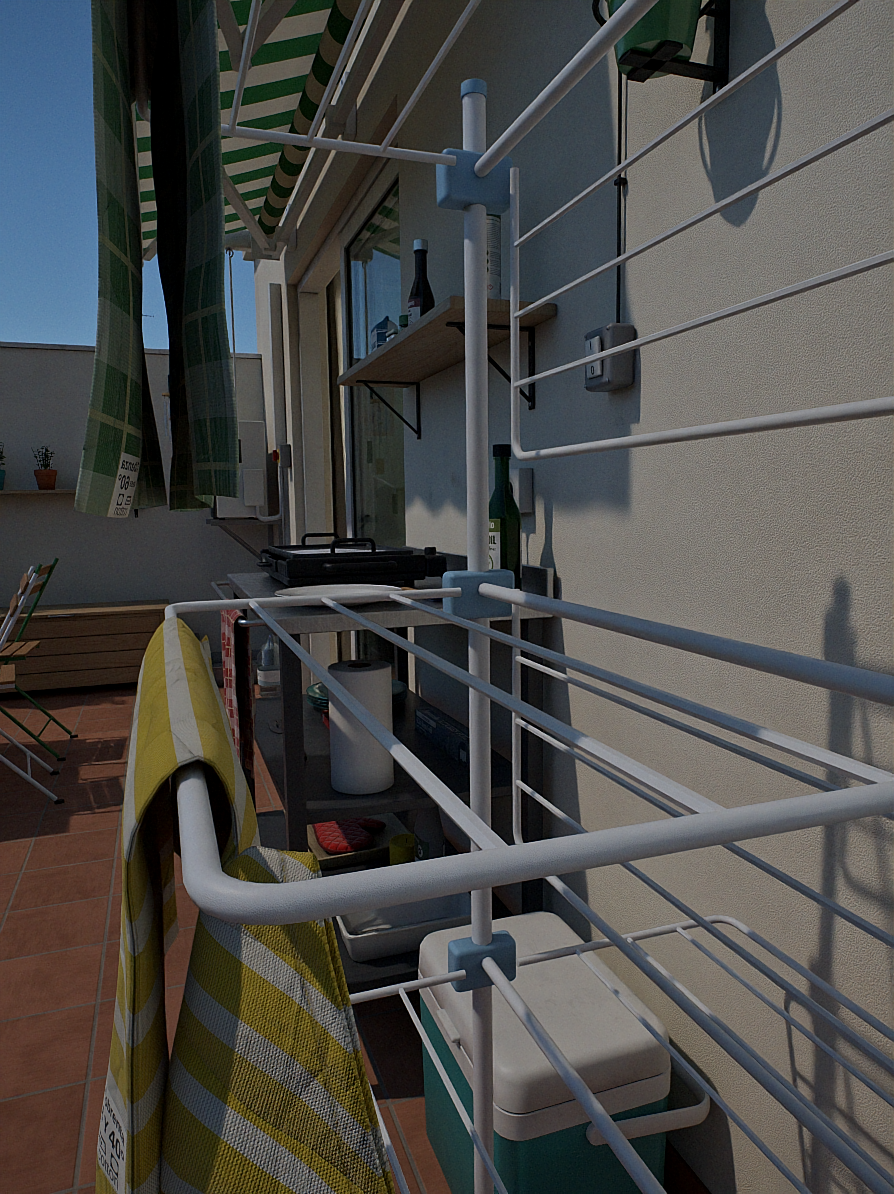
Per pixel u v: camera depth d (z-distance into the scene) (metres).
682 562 1.108
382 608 1.382
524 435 1.559
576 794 1.436
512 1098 0.994
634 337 1.183
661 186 1.108
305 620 1.304
